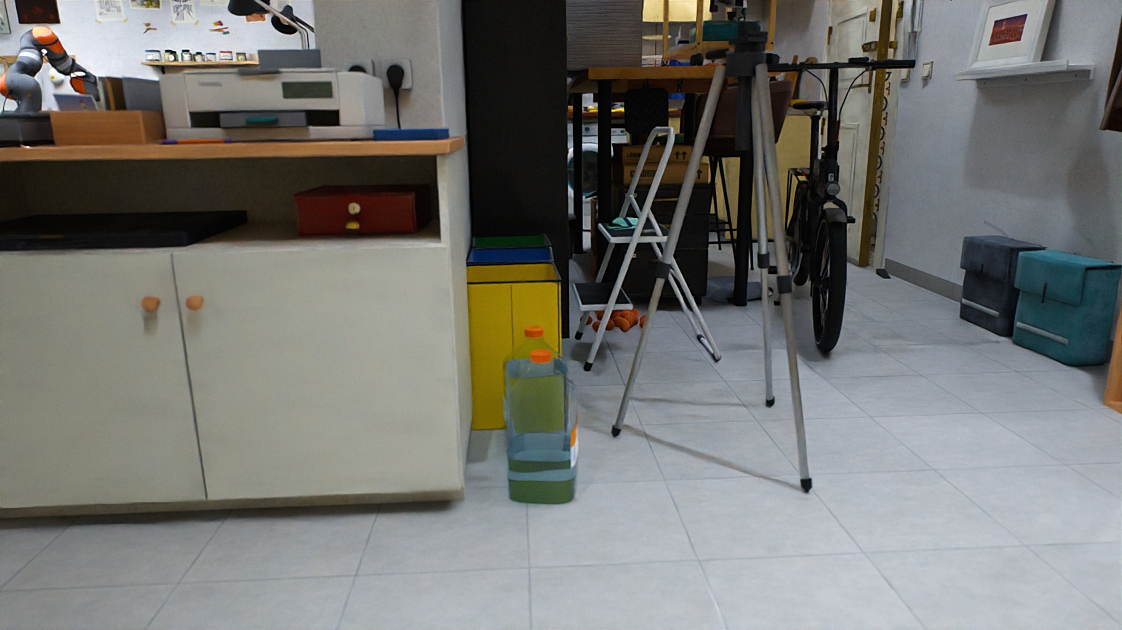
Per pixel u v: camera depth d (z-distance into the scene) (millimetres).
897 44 3834
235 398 1505
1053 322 2555
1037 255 2600
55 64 5076
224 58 5625
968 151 3278
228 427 1520
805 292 3610
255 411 1515
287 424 1525
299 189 1824
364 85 1503
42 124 1446
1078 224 2646
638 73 3062
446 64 1935
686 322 3106
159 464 1532
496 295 1953
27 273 1421
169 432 1516
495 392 2020
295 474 1554
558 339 2006
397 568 1416
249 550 1483
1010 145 2998
